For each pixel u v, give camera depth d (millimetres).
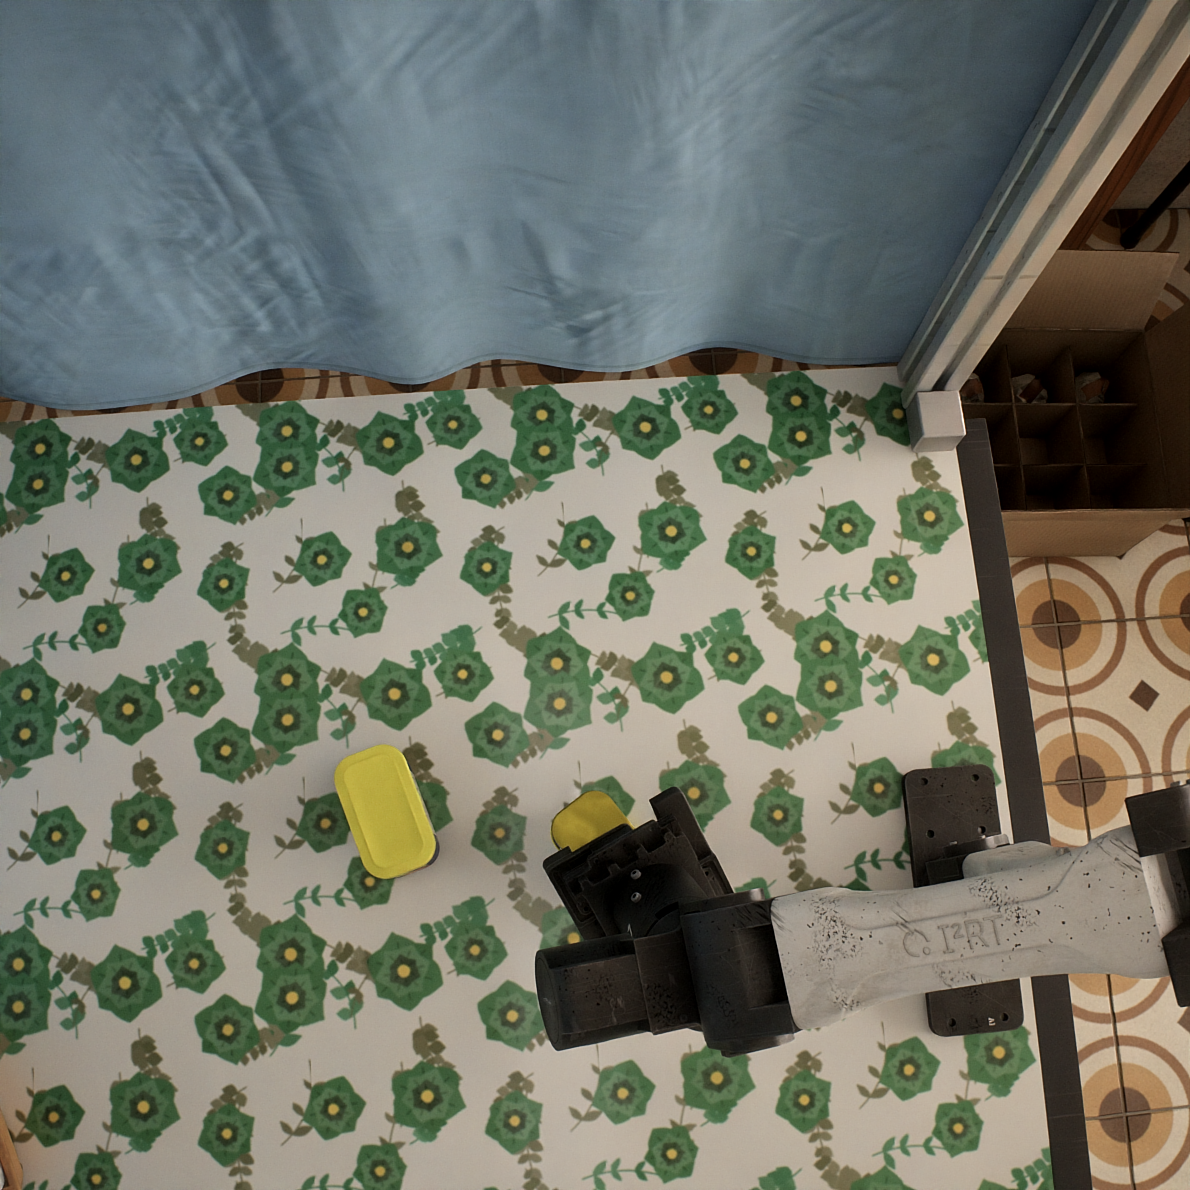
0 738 942
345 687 953
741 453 1003
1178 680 1877
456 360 1004
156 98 666
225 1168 860
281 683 954
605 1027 660
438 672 956
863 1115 869
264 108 674
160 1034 885
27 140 676
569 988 643
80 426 1011
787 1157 862
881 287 899
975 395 1893
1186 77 1447
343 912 908
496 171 756
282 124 686
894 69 668
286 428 1010
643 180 752
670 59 643
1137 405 1846
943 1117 868
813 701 950
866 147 739
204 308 905
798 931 588
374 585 975
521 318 950
